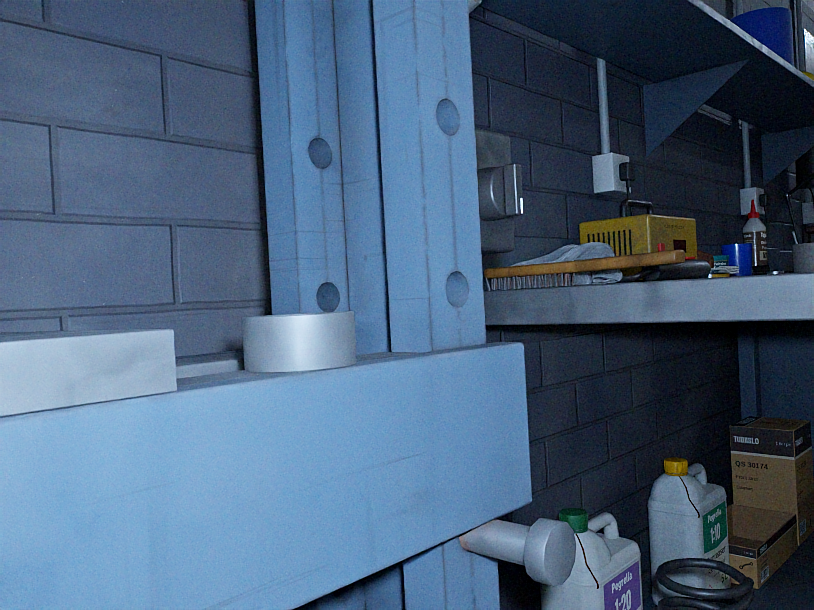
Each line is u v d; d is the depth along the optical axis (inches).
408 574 19.42
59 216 29.10
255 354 15.00
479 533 18.60
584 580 45.15
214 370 18.91
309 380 14.26
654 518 59.62
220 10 35.03
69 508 10.78
